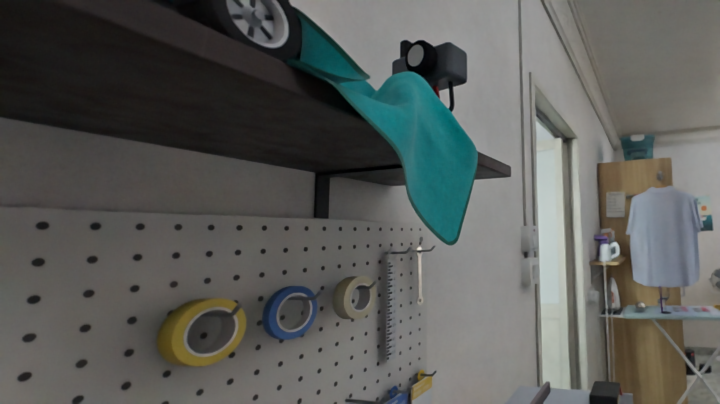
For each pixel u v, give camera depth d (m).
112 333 0.284
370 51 0.601
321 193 0.490
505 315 1.062
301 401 0.427
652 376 2.817
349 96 0.251
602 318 2.872
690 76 2.898
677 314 2.405
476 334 0.888
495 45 1.113
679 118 3.973
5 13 0.143
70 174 0.283
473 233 0.904
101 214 0.282
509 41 1.233
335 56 0.283
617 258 2.713
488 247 0.981
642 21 2.119
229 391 0.357
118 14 0.154
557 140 2.156
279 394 0.403
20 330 0.243
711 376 3.570
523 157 1.280
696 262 2.643
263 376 0.388
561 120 1.903
